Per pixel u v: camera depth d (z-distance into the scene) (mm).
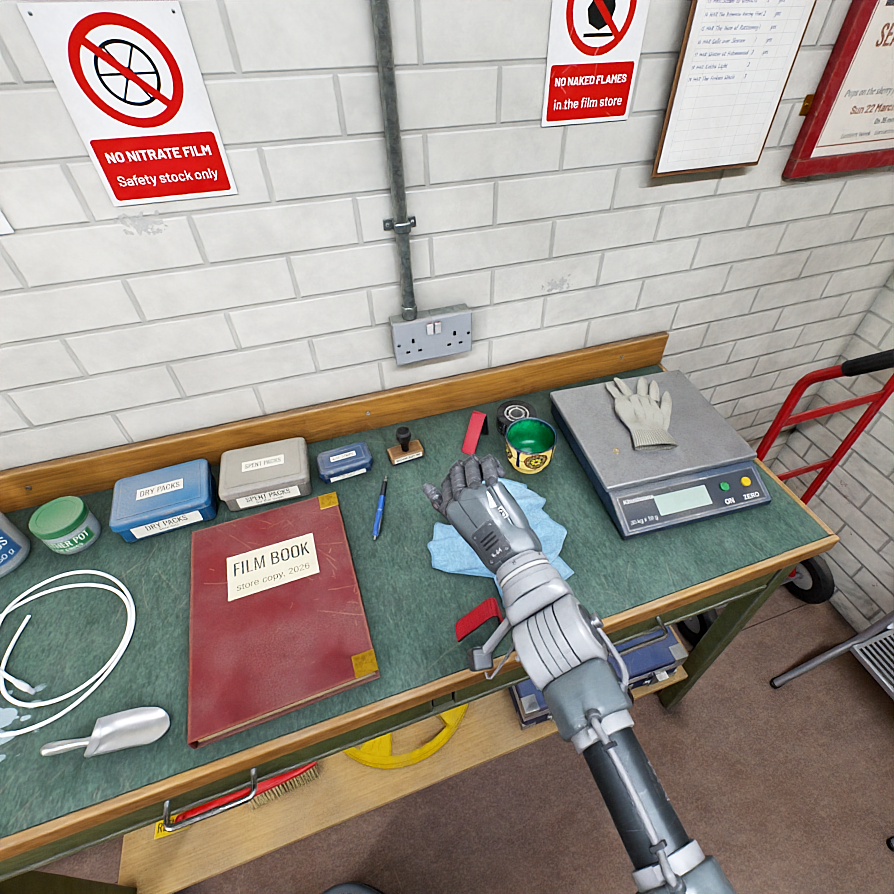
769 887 1189
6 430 790
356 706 649
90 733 625
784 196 1008
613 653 461
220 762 603
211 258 725
